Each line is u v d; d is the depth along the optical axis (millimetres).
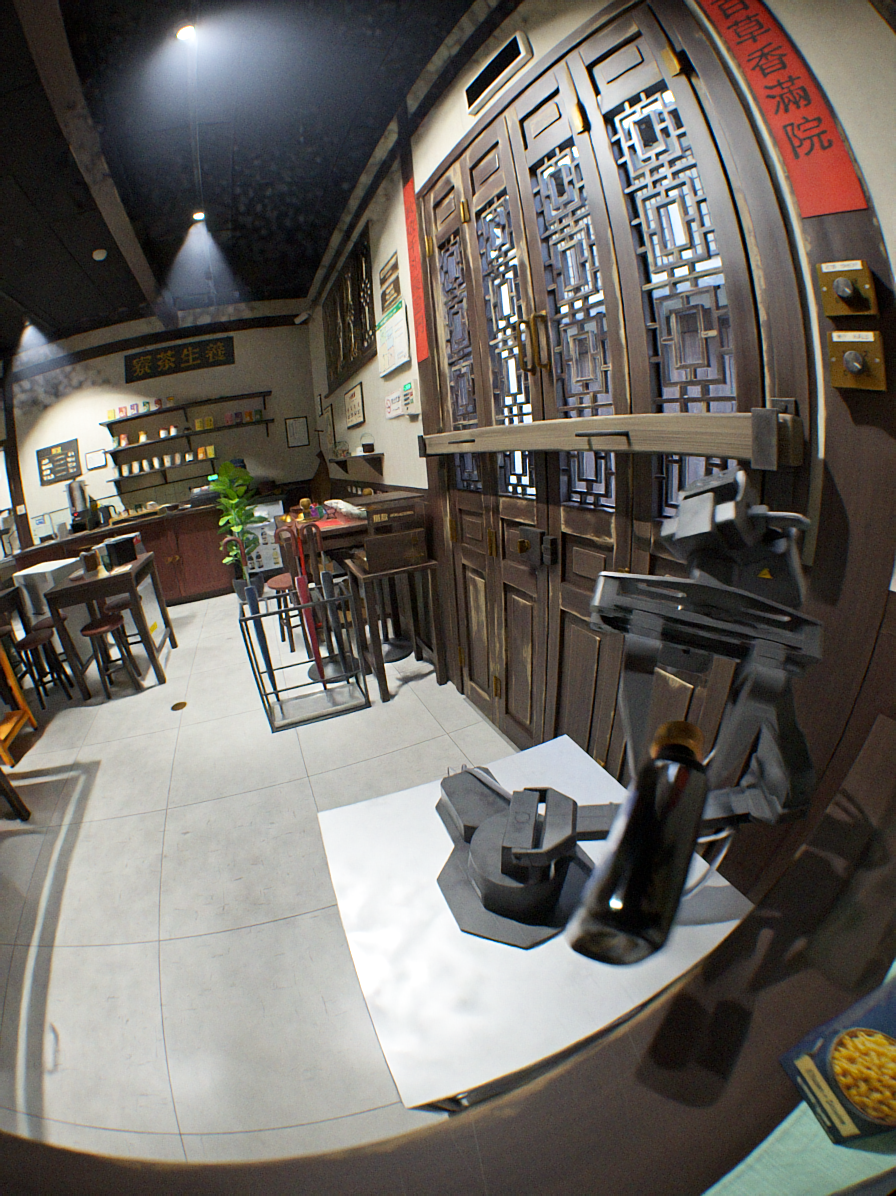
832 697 487
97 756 1514
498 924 405
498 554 1414
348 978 732
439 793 651
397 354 1784
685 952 317
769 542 267
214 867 1044
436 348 1476
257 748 1655
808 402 436
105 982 557
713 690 724
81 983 521
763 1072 90
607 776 640
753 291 452
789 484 501
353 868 509
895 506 353
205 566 3631
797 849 532
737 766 672
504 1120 115
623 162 528
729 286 480
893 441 332
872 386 322
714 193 408
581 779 644
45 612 2408
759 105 226
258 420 3834
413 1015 299
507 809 542
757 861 618
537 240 834
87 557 1918
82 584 1844
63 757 1467
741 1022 138
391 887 478
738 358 523
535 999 306
